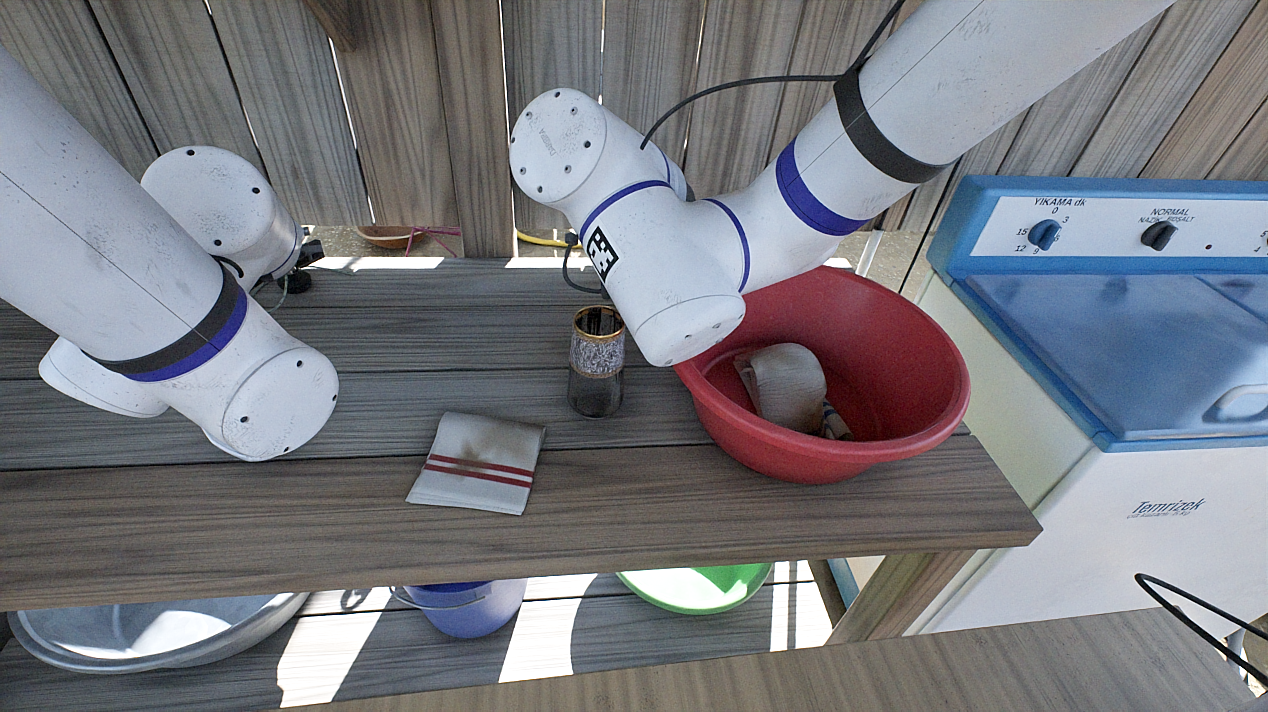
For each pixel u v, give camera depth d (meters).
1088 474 0.759
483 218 0.974
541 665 1.010
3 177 0.282
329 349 0.810
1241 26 0.910
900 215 1.074
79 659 0.825
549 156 0.485
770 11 0.827
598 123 0.469
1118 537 0.890
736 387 0.801
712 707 0.497
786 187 0.487
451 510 0.628
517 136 0.503
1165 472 0.776
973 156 1.008
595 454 0.700
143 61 0.788
